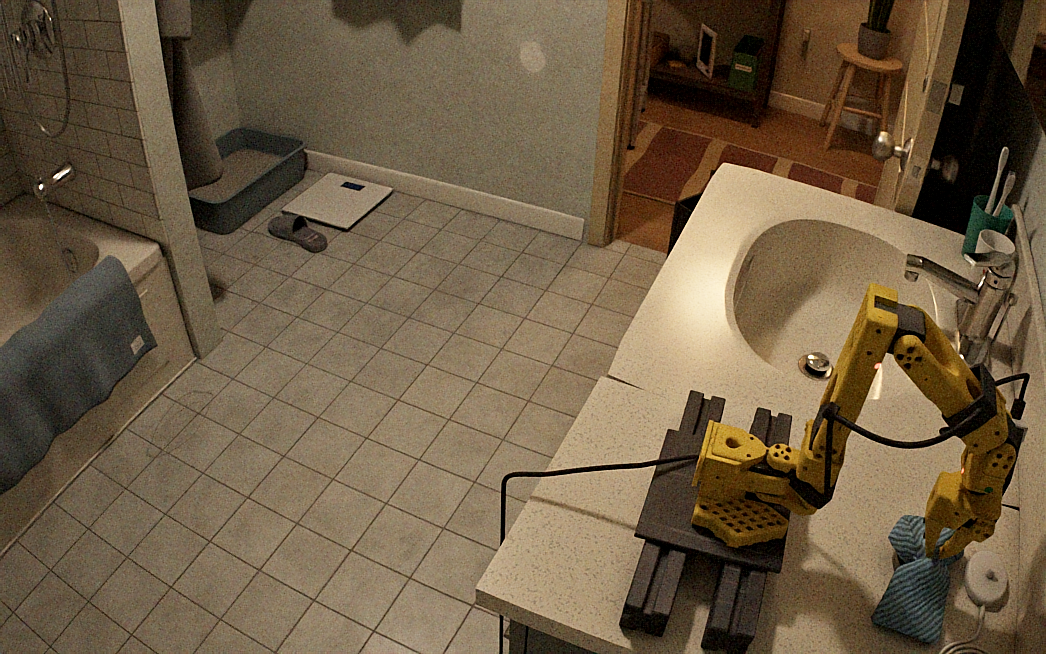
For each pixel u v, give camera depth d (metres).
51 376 1.567
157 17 1.562
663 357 0.916
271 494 1.758
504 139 2.521
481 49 2.354
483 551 1.670
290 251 2.529
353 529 1.697
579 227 2.592
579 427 0.826
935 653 0.604
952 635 0.617
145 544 1.610
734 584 0.631
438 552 1.663
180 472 1.786
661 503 0.693
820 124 3.499
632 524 0.730
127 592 1.504
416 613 1.539
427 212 2.733
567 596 0.666
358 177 2.884
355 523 1.711
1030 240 1.012
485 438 1.930
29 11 1.550
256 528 1.678
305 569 1.605
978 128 1.589
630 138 3.129
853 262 1.199
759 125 3.453
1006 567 0.673
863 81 3.353
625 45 2.147
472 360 2.149
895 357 0.511
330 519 1.715
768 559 0.644
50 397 1.579
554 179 2.532
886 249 1.153
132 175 1.743
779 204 1.211
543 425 1.971
